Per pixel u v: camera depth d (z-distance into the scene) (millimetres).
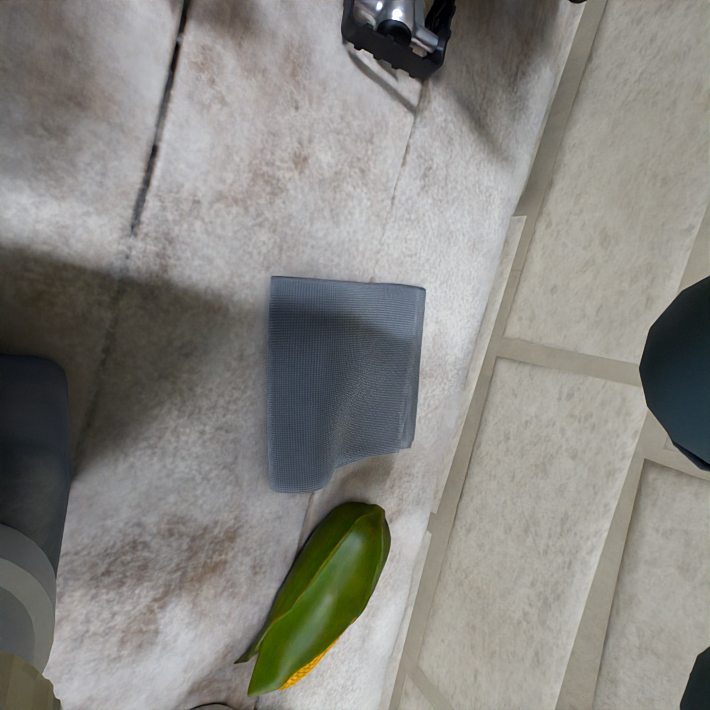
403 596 401
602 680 284
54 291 180
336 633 266
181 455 231
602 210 343
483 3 315
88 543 210
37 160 169
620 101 350
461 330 380
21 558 84
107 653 229
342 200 268
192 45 196
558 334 352
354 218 276
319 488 260
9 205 167
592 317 333
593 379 324
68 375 189
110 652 229
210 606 265
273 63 222
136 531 224
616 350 315
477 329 397
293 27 225
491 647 346
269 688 254
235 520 264
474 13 311
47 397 127
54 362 175
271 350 247
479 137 344
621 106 349
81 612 215
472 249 368
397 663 418
